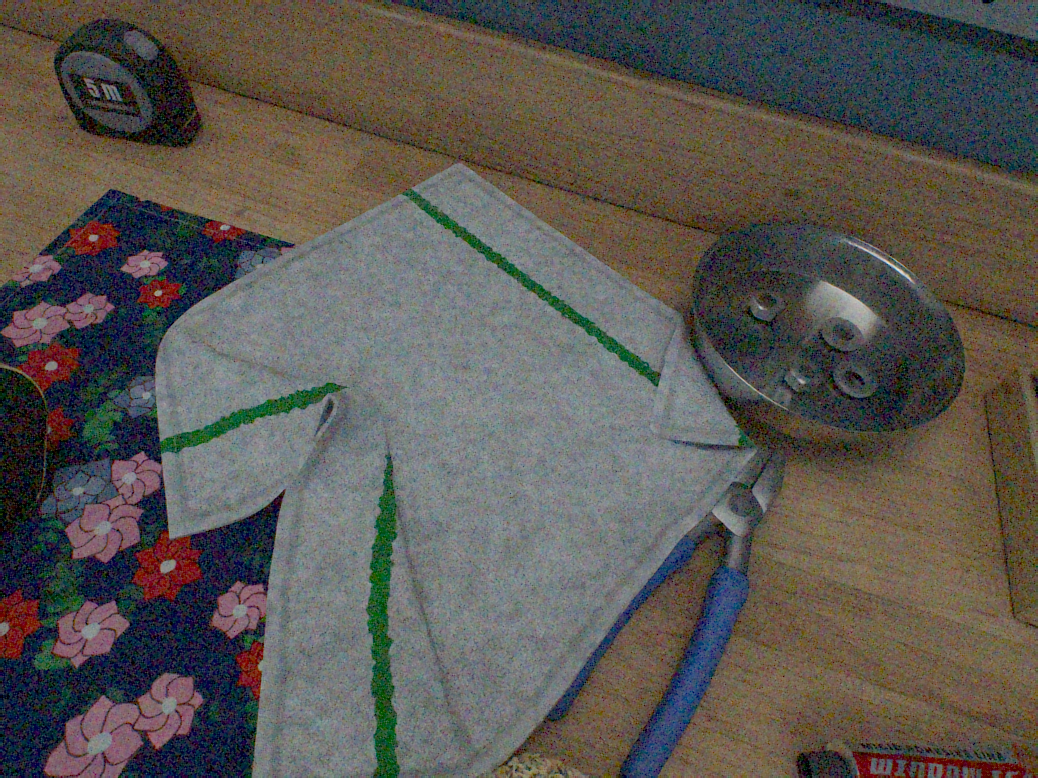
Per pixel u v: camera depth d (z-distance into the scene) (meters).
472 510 0.310
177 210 0.406
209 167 0.433
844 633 0.297
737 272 0.408
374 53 0.419
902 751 0.252
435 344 0.363
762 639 0.292
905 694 0.285
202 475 0.306
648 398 0.359
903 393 0.367
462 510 0.309
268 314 0.364
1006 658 0.299
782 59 0.365
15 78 0.465
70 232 0.387
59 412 0.319
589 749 0.260
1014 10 0.297
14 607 0.268
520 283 0.399
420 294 0.384
